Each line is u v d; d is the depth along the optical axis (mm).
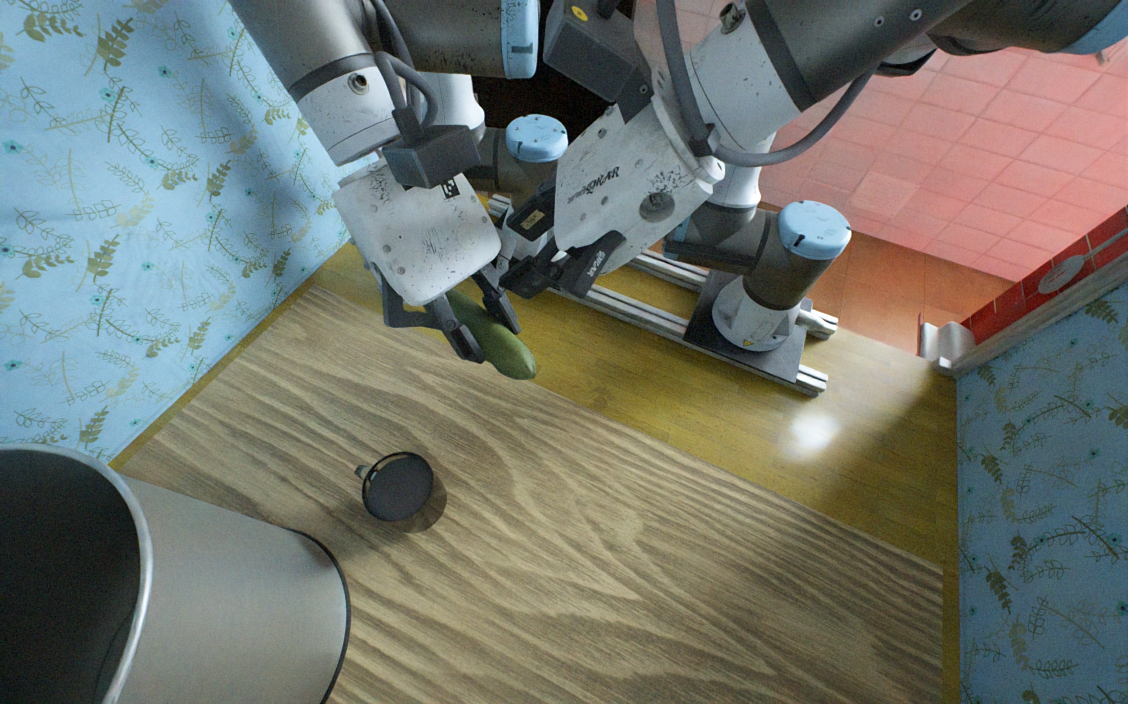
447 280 345
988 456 591
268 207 646
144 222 513
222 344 665
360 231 308
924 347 1105
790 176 2048
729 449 633
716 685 485
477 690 473
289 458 594
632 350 715
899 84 1620
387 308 333
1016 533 508
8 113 388
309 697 428
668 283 795
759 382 694
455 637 497
